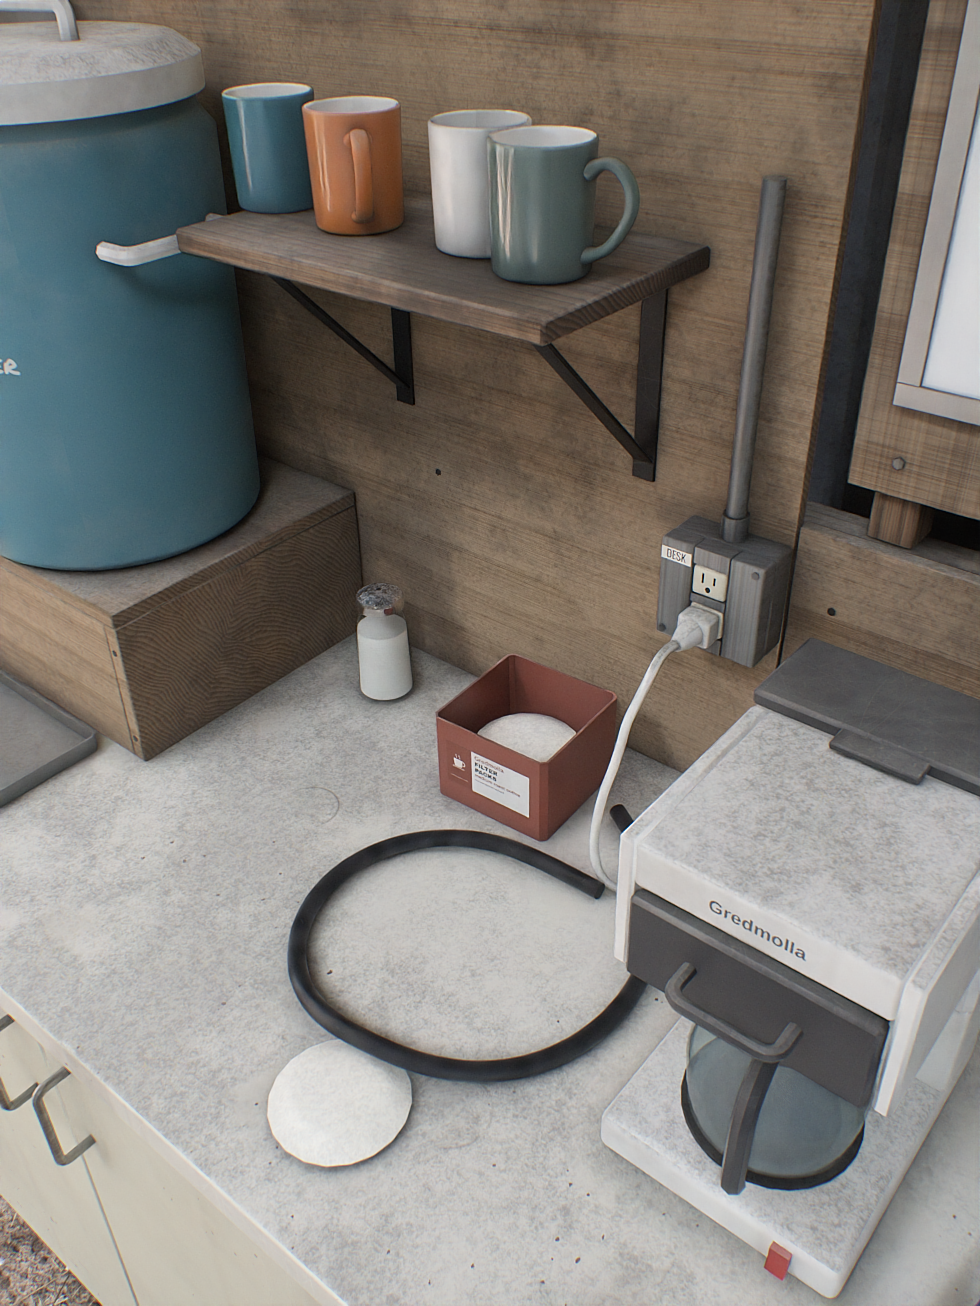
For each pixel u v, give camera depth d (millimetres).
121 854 1134
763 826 698
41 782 1222
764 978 658
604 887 1076
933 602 945
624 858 701
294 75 1132
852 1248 764
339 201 949
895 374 883
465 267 890
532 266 837
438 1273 793
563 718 1230
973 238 795
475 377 1158
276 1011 976
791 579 1030
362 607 1266
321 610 1384
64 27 1024
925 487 908
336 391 1304
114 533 1173
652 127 915
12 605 1288
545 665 1212
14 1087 1272
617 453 1086
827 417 1169
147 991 995
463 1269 795
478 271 881
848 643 1016
